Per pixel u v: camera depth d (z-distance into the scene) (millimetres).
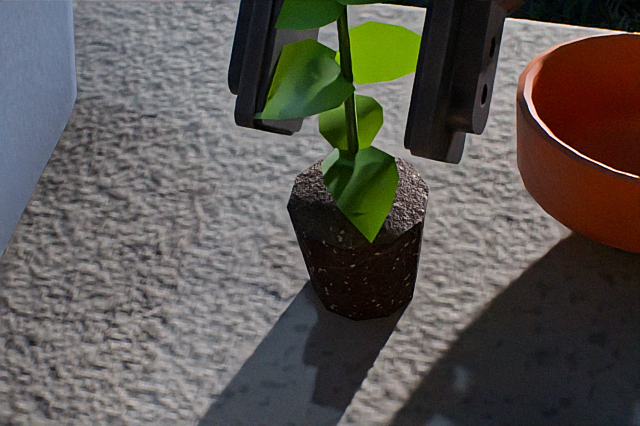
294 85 411
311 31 430
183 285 476
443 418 435
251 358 455
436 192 495
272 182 503
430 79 393
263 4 408
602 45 473
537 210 486
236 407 443
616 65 479
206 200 500
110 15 568
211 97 533
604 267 468
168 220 495
